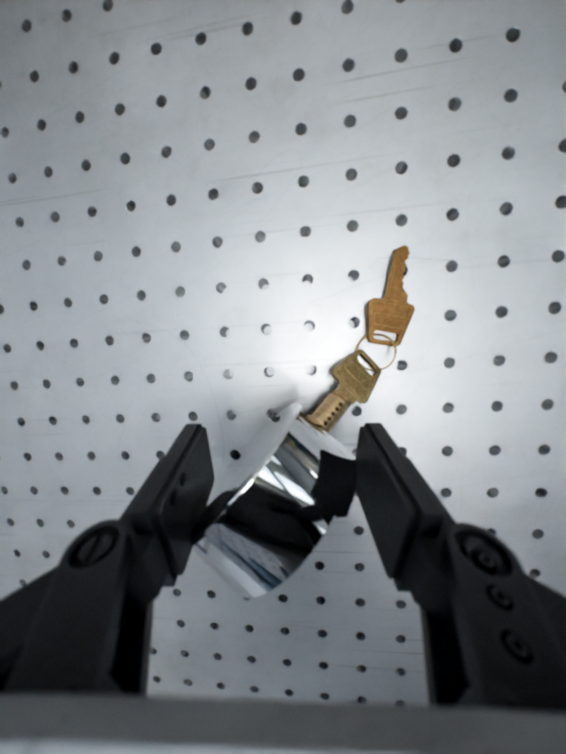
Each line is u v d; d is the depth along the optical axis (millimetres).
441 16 107
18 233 141
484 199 114
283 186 123
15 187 138
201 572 156
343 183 120
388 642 148
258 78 118
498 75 108
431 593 52
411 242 120
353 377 121
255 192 131
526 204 112
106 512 158
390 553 64
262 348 134
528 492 128
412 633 145
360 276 124
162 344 140
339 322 128
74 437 154
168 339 139
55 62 127
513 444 126
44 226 139
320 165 120
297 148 120
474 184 114
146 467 151
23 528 167
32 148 134
